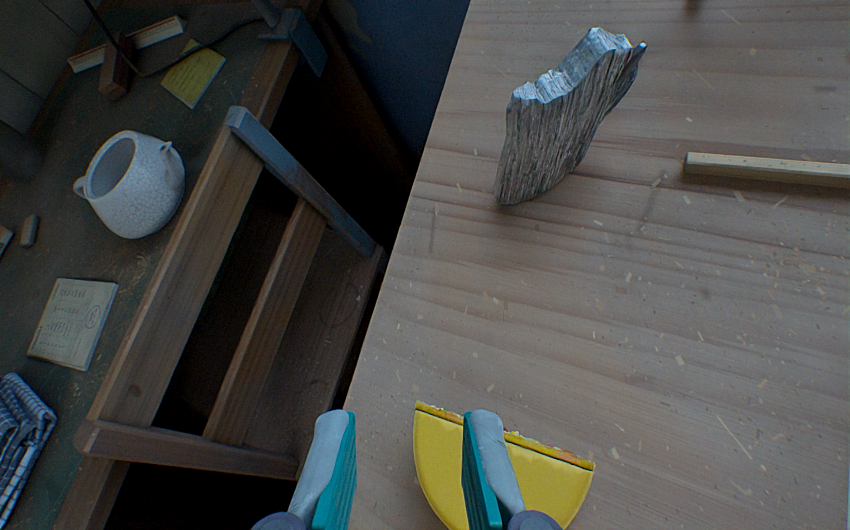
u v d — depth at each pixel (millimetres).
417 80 876
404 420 241
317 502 112
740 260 207
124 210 559
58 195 754
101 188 609
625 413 203
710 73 242
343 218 748
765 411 185
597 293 225
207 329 948
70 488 520
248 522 1058
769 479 177
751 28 242
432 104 924
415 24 751
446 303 254
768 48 235
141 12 871
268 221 989
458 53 316
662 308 212
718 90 237
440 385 240
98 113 798
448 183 282
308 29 671
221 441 609
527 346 229
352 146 1062
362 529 229
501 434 137
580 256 235
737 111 230
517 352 230
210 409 874
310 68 717
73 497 513
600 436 204
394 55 839
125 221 567
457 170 283
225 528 972
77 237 690
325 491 113
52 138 832
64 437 552
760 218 209
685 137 235
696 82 243
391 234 1411
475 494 124
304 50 670
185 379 923
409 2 716
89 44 910
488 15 318
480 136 285
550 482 189
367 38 826
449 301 254
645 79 255
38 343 626
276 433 801
